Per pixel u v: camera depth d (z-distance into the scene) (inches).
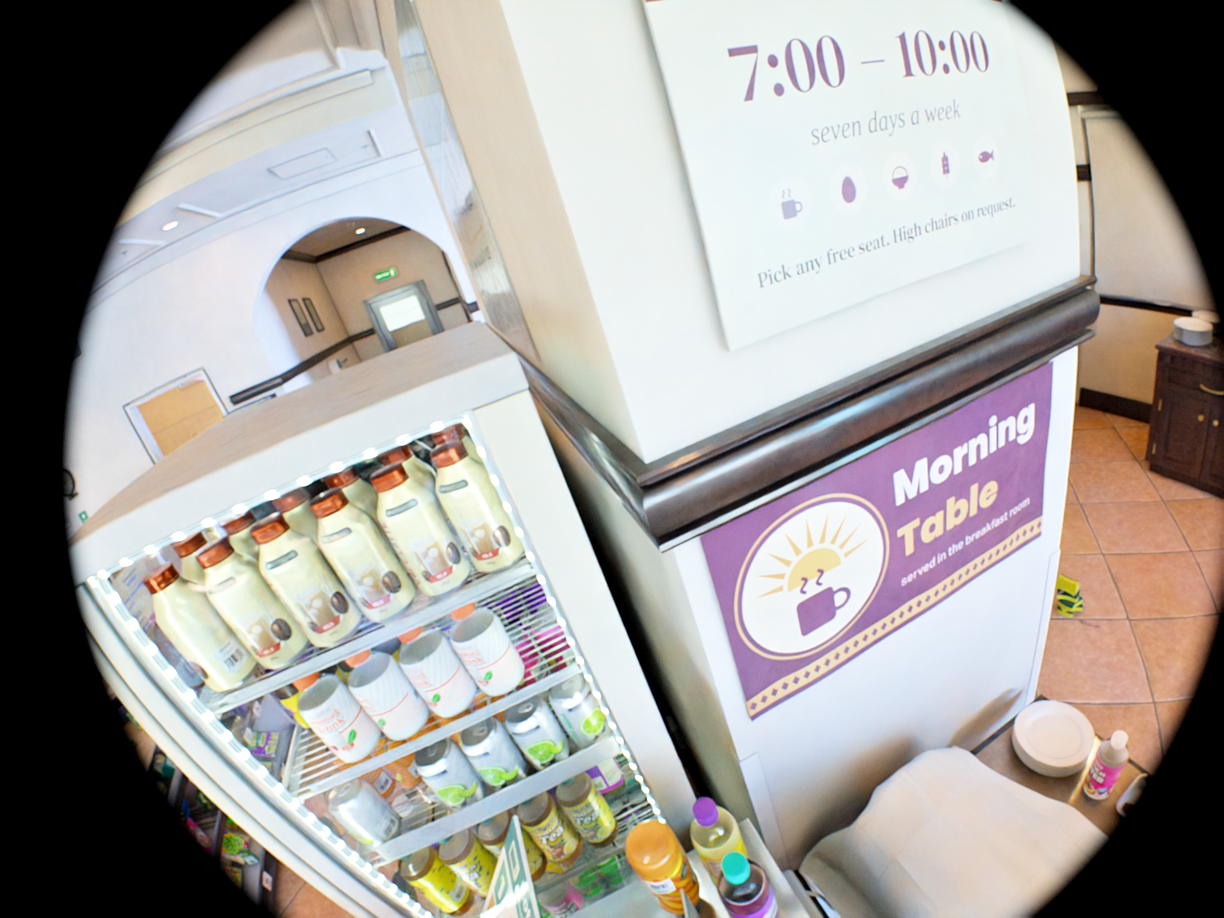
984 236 24.58
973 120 22.12
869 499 28.12
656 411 21.83
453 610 22.98
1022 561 37.21
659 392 21.60
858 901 34.06
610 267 19.20
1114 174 100.23
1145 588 78.35
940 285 25.38
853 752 36.87
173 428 302.19
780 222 20.33
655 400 21.65
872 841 32.71
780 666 30.01
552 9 15.51
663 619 37.92
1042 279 28.25
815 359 23.97
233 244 163.80
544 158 17.78
